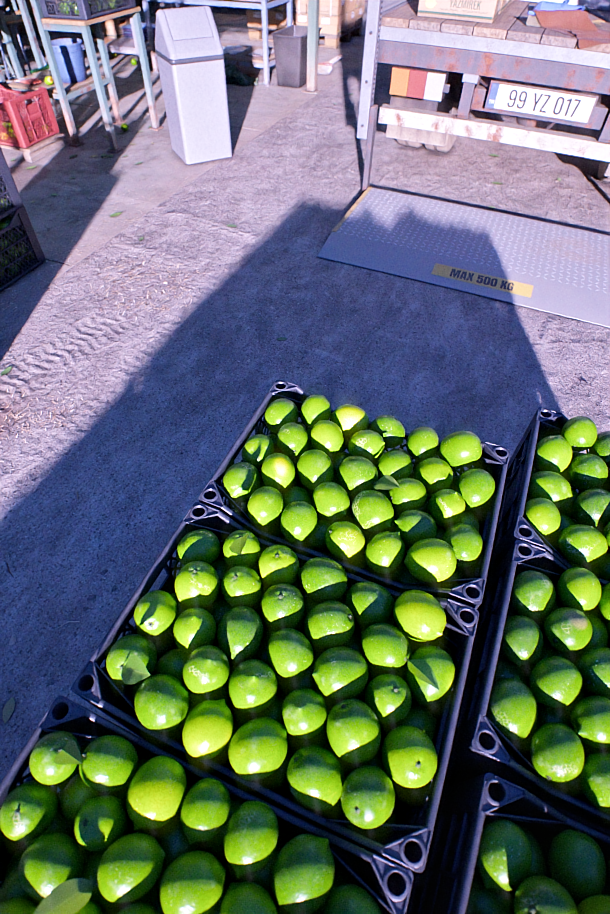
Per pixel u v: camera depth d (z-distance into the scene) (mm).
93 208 2959
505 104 2518
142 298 2339
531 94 2442
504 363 2072
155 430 1797
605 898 539
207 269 2511
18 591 1395
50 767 608
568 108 2421
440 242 2631
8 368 2004
